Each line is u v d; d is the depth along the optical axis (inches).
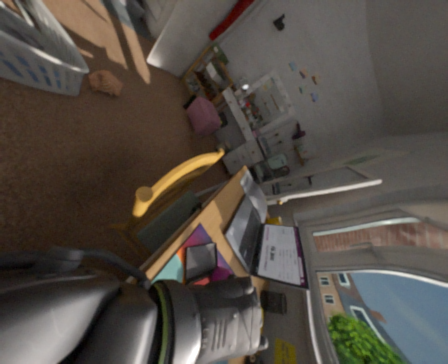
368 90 40.79
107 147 28.22
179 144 52.50
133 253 25.62
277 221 28.72
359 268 17.40
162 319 2.10
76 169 21.35
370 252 18.27
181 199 22.71
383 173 27.81
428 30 27.10
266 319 16.08
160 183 8.79
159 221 17.72
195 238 10.90
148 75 49.33
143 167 35.36
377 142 43.37
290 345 11.82
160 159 41.60
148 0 51.35
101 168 25.80
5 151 14.66
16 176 14.58
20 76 17.85
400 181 22.49
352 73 41.16
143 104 42.45
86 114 25.29
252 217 22.54
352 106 46.40
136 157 34.42
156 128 44.45
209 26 47.36
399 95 33.72
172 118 54.27
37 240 14.28
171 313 2.14
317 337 12.88
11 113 16.05
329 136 56.63
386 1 30.60
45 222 15.37
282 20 40.82
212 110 55.38
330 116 52.89
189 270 9.08
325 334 12.88
